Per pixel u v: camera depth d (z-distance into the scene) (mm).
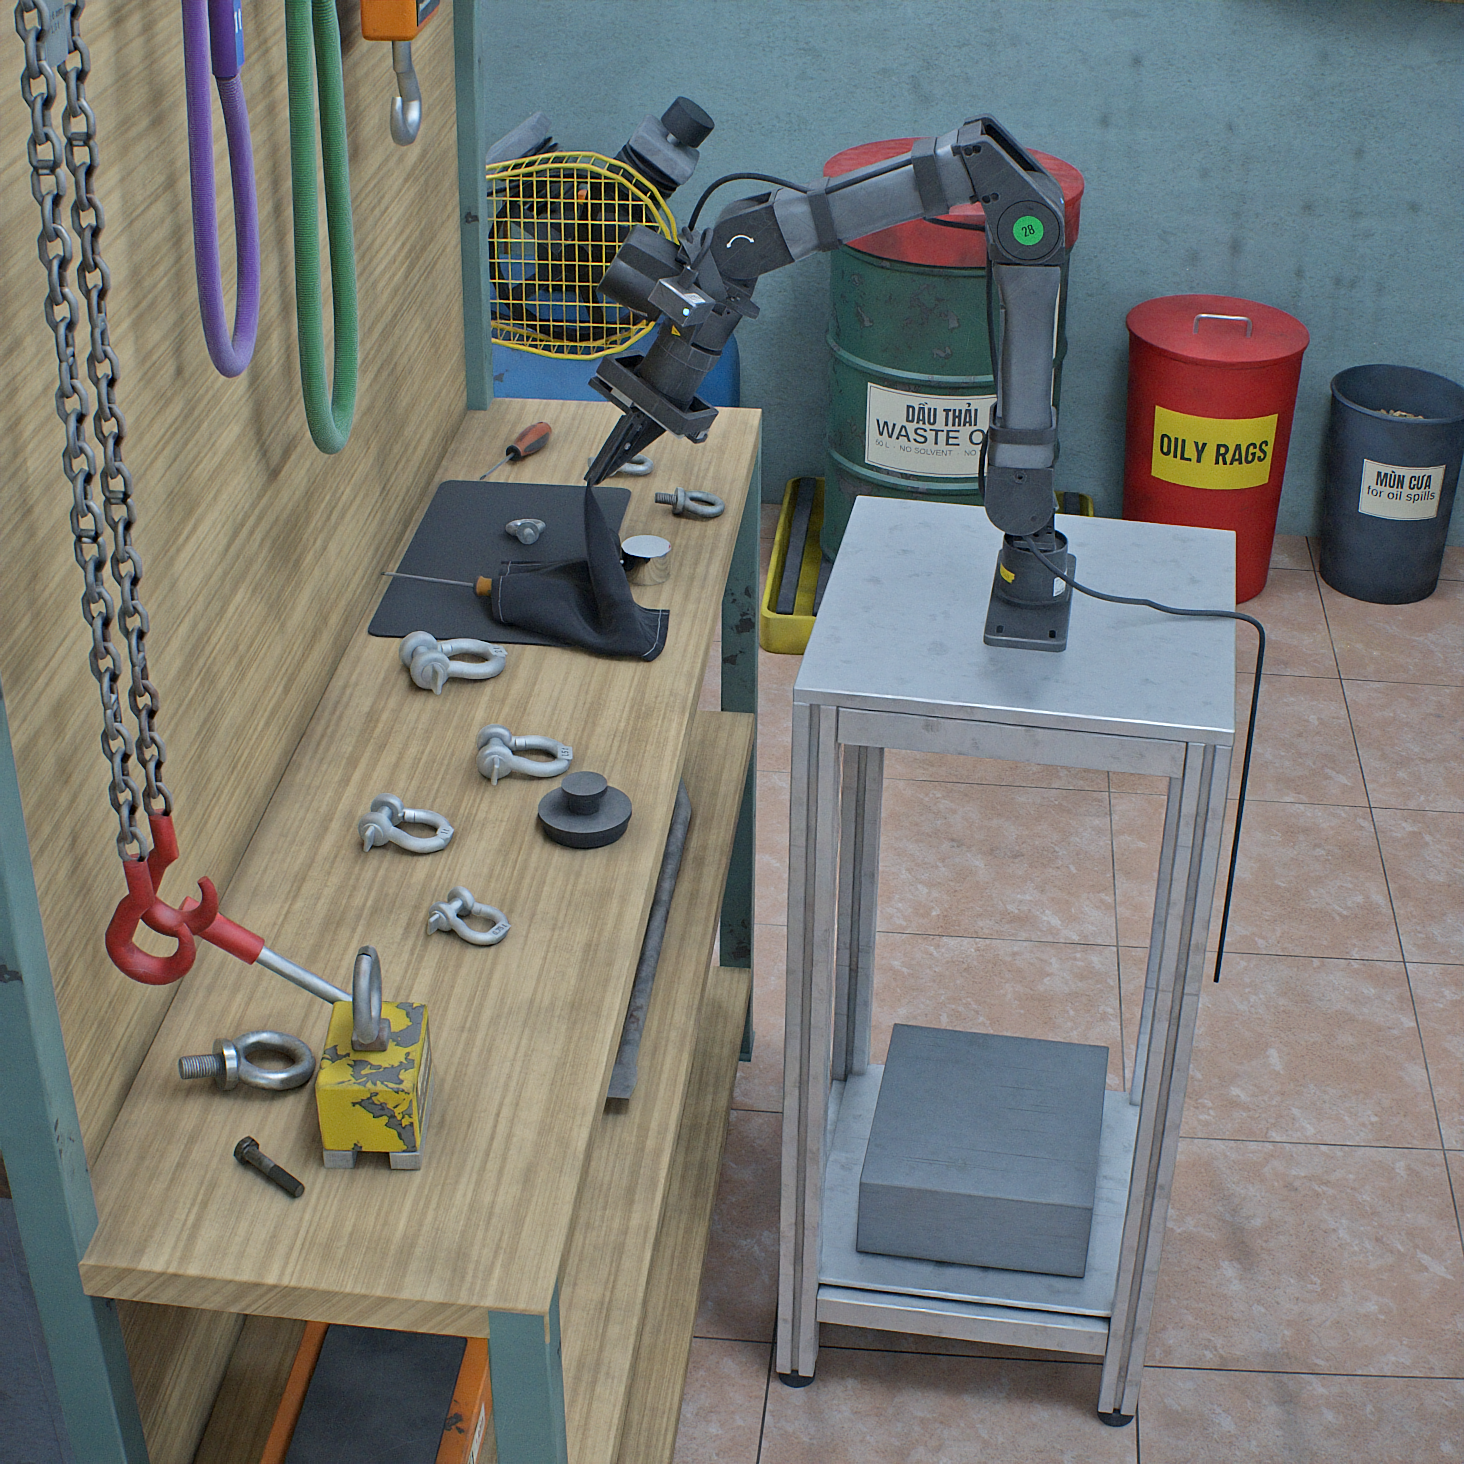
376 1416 1724
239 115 1536
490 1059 1644
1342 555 4138
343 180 1810
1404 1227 2758
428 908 1800
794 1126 2353
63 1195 1429
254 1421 1819
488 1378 1801
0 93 1265
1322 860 3439
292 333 1902
